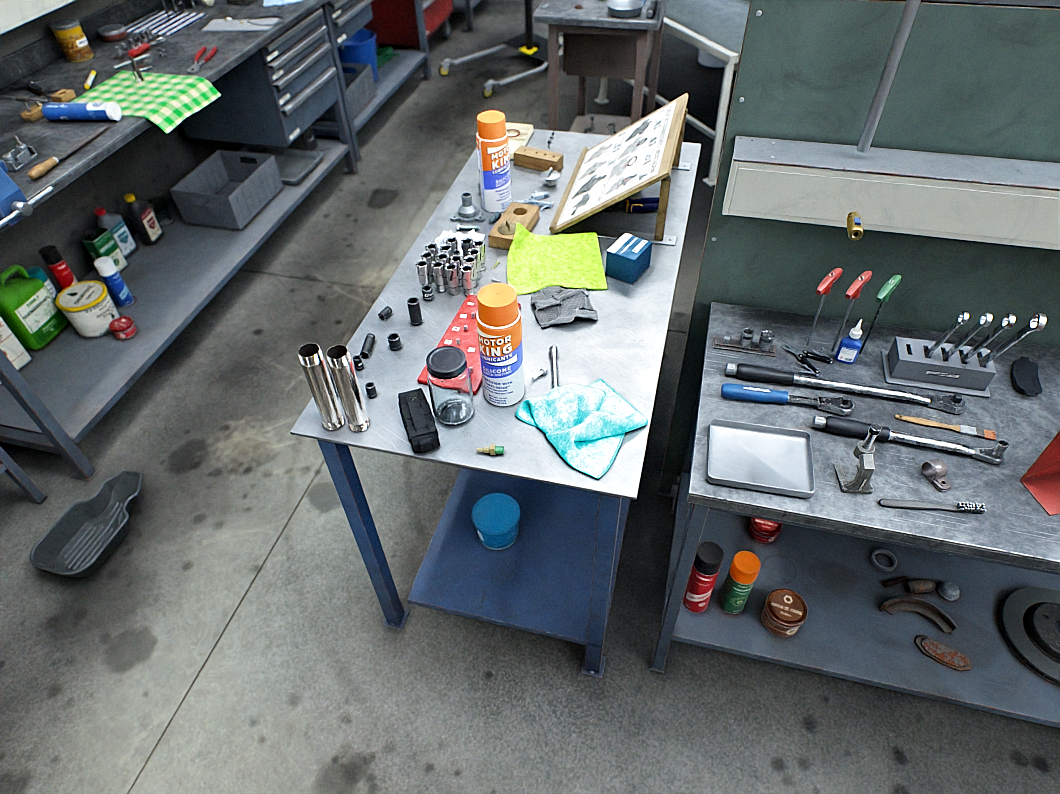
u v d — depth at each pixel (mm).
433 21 4832
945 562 1809
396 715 1791
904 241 1430
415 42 4722
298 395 2622
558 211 1823
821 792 1640
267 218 3188
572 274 1653
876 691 1799
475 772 1692
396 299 1614
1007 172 1233
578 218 1736
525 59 4924
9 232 2602
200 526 2219
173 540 2185
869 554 1832
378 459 2392
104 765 1727
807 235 1475
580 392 1334
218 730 1778
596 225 1810
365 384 1375
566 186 1955
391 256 3251
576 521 1978
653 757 1704
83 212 2902
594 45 3195
